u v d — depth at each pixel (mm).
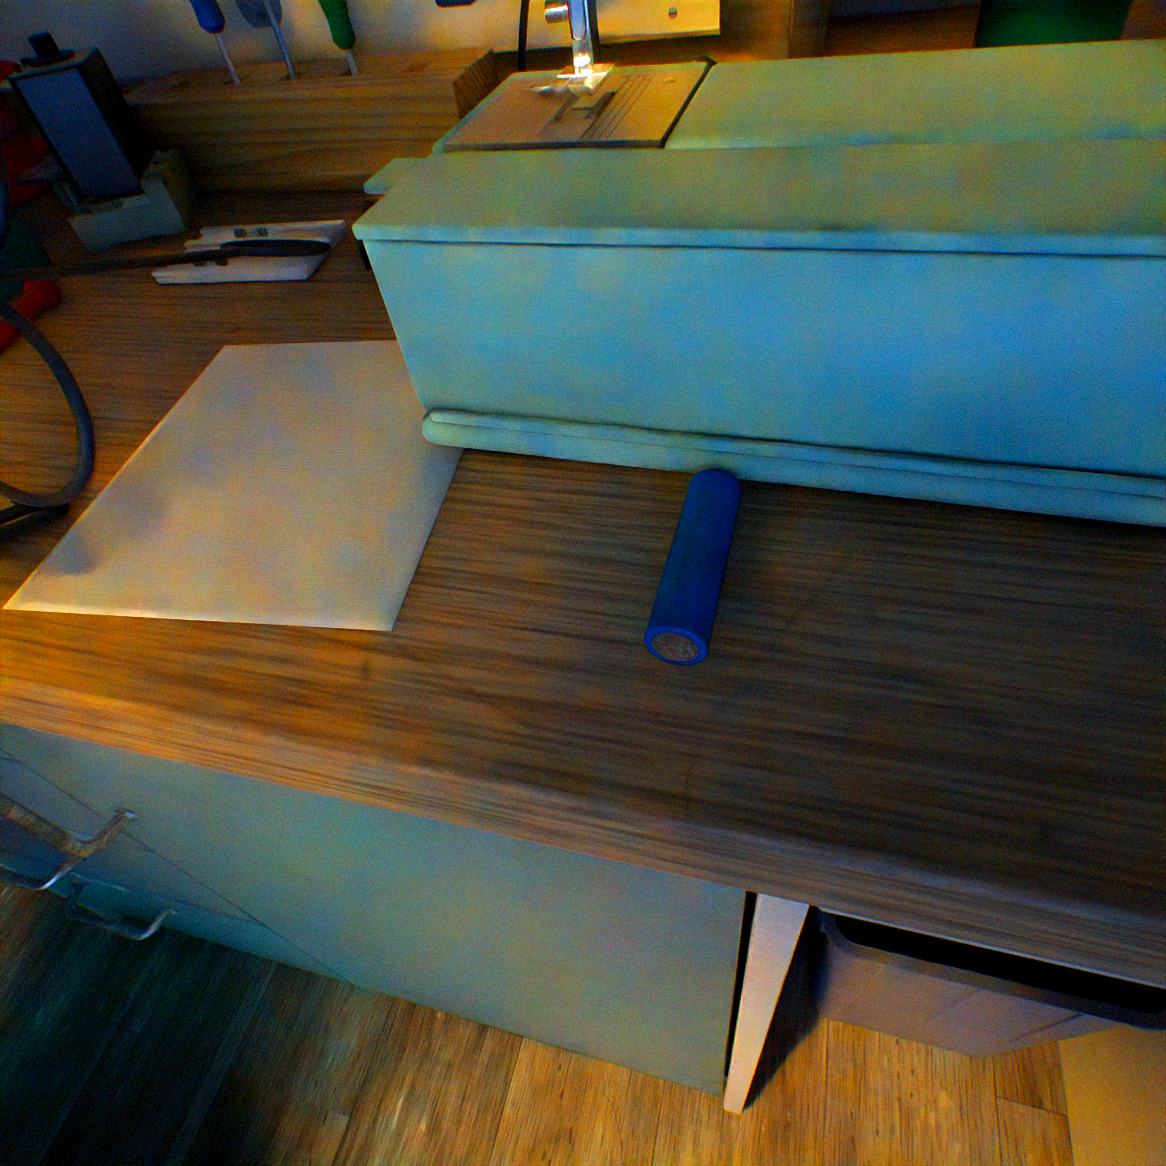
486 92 467
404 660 224
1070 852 164
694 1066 655
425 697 214
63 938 1074
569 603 231
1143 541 218
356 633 234
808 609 217
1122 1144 684
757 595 223
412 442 296
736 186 209
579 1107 861
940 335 195
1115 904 156
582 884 336
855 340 204
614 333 227
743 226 192
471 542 255
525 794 192
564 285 220
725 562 218
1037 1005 596
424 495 274
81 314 420
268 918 662
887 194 194
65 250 491
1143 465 205
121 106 459
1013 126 211
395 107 445
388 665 224
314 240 431
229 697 224
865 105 236
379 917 522
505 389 257
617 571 237
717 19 451
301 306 391
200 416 330
